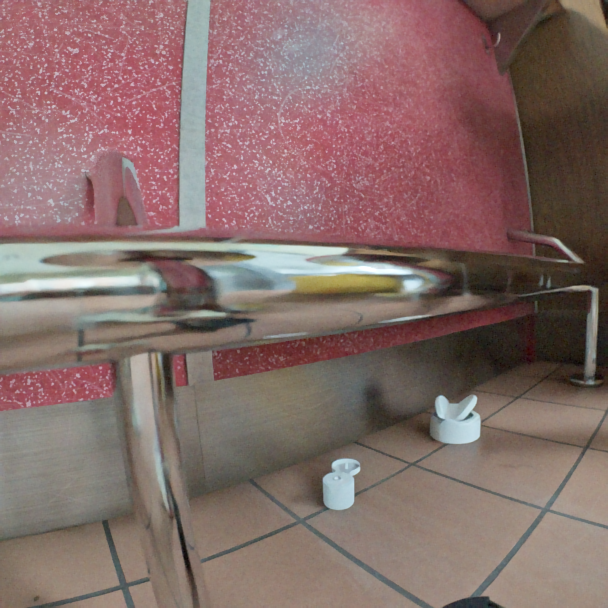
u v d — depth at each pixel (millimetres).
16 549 208
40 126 226
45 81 224
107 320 97
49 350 91
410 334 482
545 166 753
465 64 618
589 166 666
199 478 326
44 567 196
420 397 532
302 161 376
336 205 404
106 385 262
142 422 115
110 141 260
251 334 133
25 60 211
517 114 766
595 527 210
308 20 381
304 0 377
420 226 498
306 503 311
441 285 193
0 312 79
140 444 115
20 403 221
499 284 240
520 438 398
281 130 359
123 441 117
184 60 291
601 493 250
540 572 182
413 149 494
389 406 488
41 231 93
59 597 171
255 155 342
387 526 266
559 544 204
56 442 251
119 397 115
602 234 662
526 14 631
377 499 310
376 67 452
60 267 89
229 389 348
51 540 229
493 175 655
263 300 128
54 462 249
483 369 657
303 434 401
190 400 324
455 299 207
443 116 550
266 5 345
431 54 541
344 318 158
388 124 462
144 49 270
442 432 420
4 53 200
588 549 189
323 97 394
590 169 665
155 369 117
